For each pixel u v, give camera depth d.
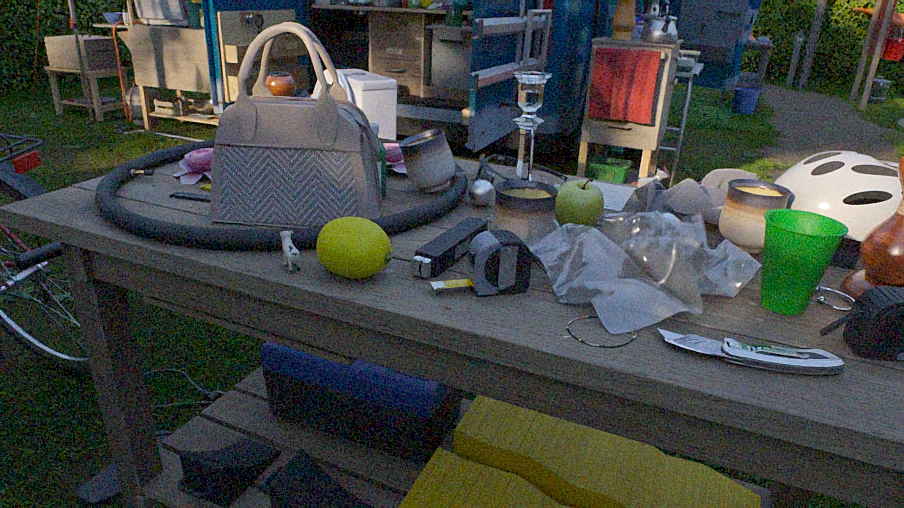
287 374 1.265
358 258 0.685
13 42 6.039
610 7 3.753
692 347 0.591
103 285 0.974
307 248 0.805
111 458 1.490
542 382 0.662
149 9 4.522
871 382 0.559
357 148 0.818
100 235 0.826
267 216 0.868
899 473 0.536
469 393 1.797
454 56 3.713
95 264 0.930
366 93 2.110
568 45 3.304
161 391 1.748
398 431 1.205
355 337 0.754
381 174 0.990
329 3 3.784
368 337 0.745
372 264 0.693
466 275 0.745
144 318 2.126
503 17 2.755
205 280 0.766
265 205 0.862
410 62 3.784
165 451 1.222
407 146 0.986
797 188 0.831
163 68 4.547
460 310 0.663
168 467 1.181
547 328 0.633
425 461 1.216
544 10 2.888
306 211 0.859
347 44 4.012
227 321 0.888
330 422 1.274
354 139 0.813
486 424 1.190
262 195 0.857
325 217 0.860
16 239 1.662
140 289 0.904
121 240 0.810
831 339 0.629
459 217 0.936
